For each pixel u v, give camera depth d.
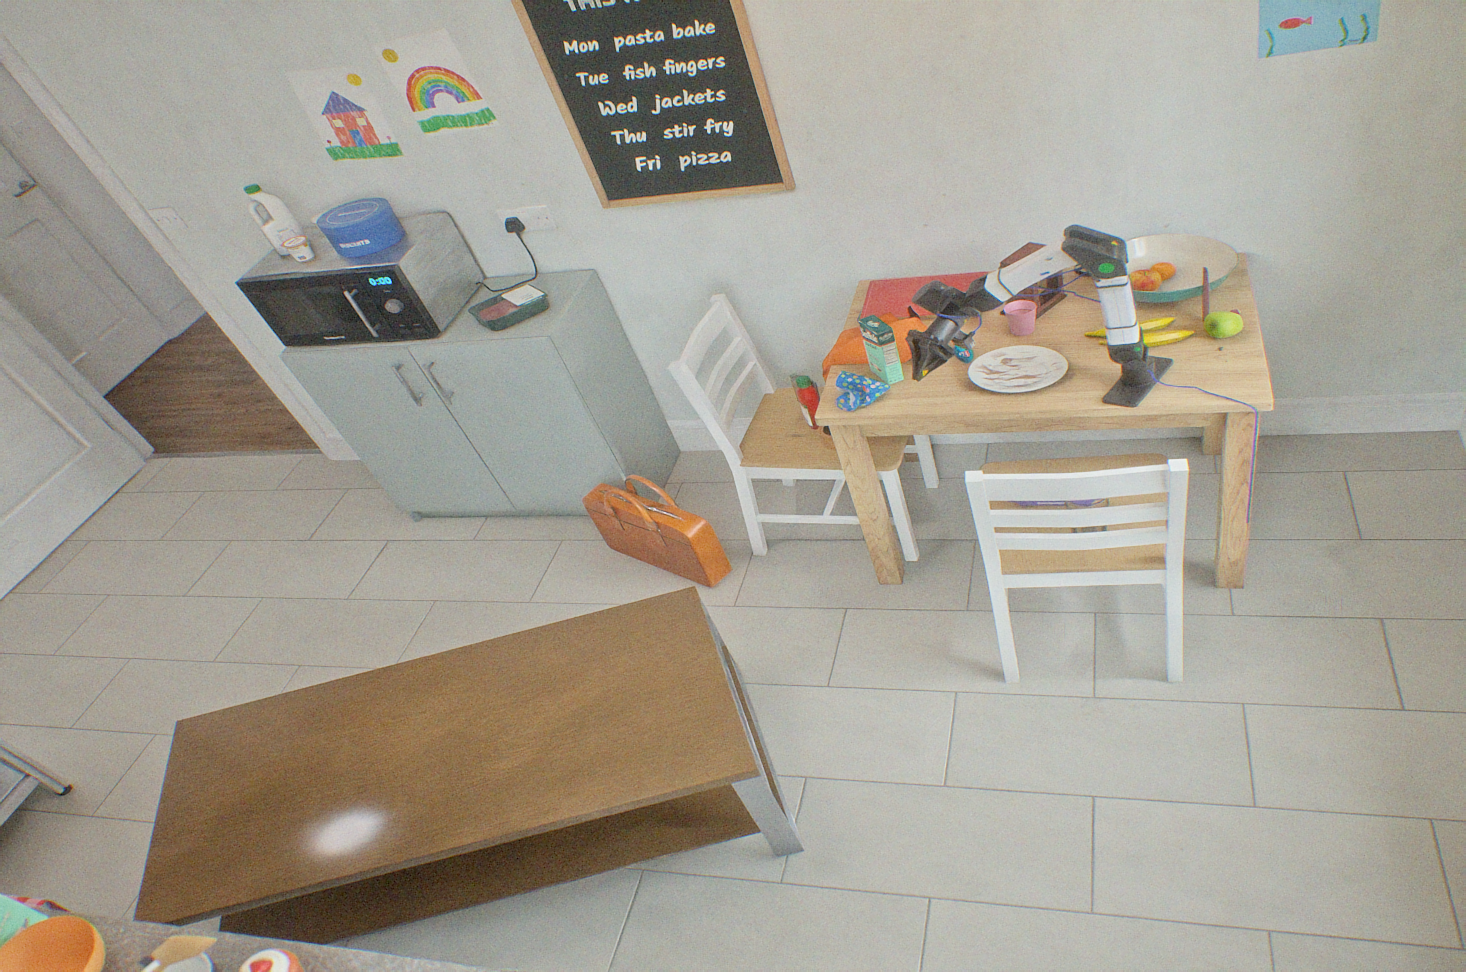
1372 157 2.500
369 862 2.169
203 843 2.296
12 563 3.927
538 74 2.732
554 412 3.133
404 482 3.544
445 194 3.084
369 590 3.506
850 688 2.784
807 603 3.052
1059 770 2.474
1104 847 2.308
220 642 3.456
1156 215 2.719
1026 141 2.628
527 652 2.543
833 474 2.883
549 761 2.275
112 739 3.209
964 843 2.382
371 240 2.927
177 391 4.915
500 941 2.430
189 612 3.613
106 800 3.020
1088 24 2.385
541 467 3.346
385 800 2.284
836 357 2.717
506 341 2.945
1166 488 2.094
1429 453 3.006
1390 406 3.030
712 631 2.628
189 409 4.753
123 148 3.171
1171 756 2.443
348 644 3.321
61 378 4.149
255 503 4.051
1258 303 2.865
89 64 2.962
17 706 3.418
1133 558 2.364
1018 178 2.710
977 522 2.257
